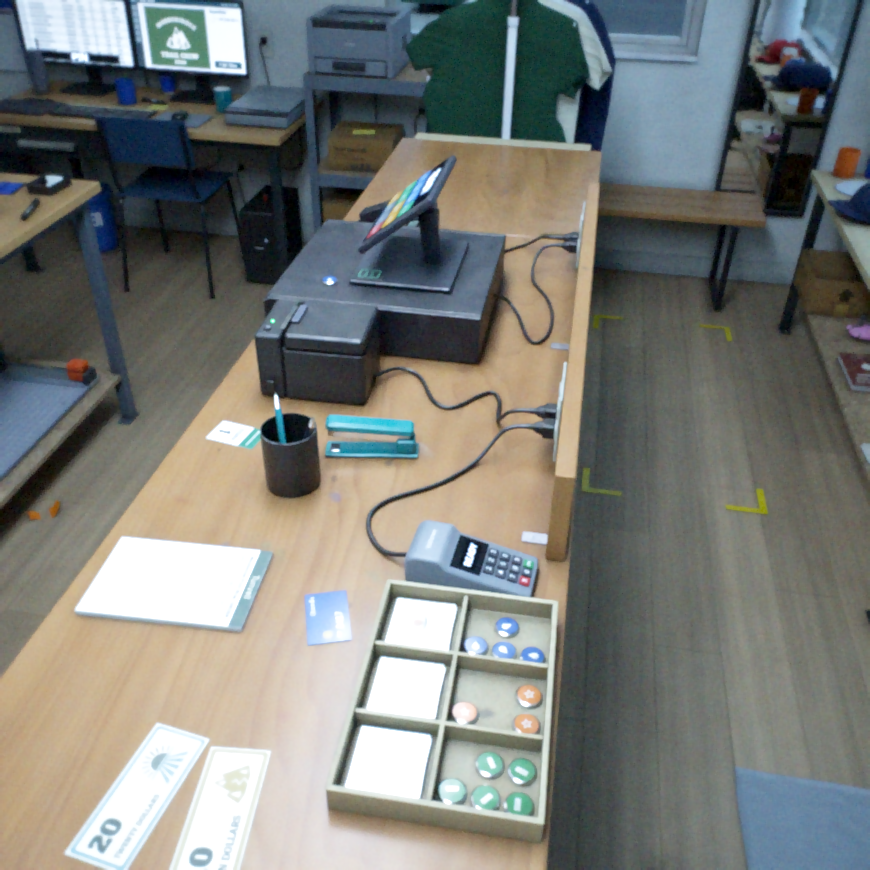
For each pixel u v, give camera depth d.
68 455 3.029
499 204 2.322
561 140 2.977
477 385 1.564
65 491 2.867
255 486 1.314
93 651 1.049
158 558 1.171
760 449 3.131
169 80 4.109
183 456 1.373
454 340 1.599
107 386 3.030
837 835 1.930
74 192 2.671
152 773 0.915
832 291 3.402
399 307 1.595
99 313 2.962
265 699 0.995
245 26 4.050
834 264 3.642
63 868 0.834
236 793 0.897
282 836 0.862
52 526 2.724
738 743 2.119
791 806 1.984
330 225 1.915
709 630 2.416
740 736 2.136
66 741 0.947
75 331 3.763
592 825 1.938
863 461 2.660
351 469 1.353
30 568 2.571
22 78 4.390
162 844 0.854
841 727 2.164
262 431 1.275
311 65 3.671
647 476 2.987
